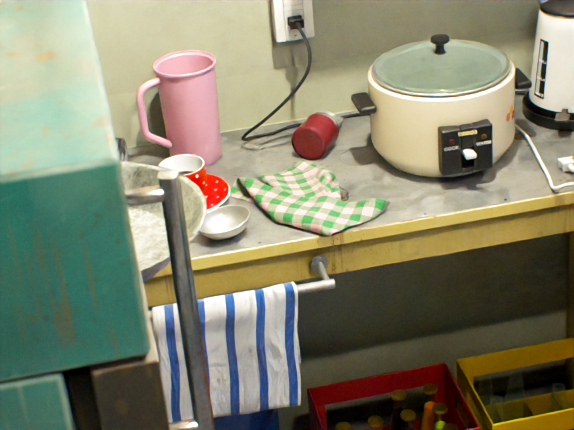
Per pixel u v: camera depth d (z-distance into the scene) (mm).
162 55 2440
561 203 2220
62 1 1060
